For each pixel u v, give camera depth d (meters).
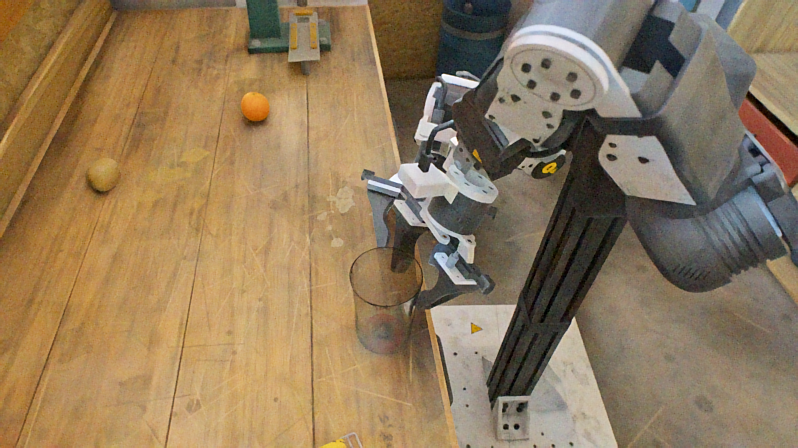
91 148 0.858
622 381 1.560
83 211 0.760
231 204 0.778
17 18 0.814
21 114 0.808
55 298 0.655
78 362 0.596
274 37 1.097
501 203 2.071
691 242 0.368
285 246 0.724
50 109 0.893
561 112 0.310
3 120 0.793
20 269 0.685
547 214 2.035
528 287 0.770
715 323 1.710
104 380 0.582
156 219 0.752
